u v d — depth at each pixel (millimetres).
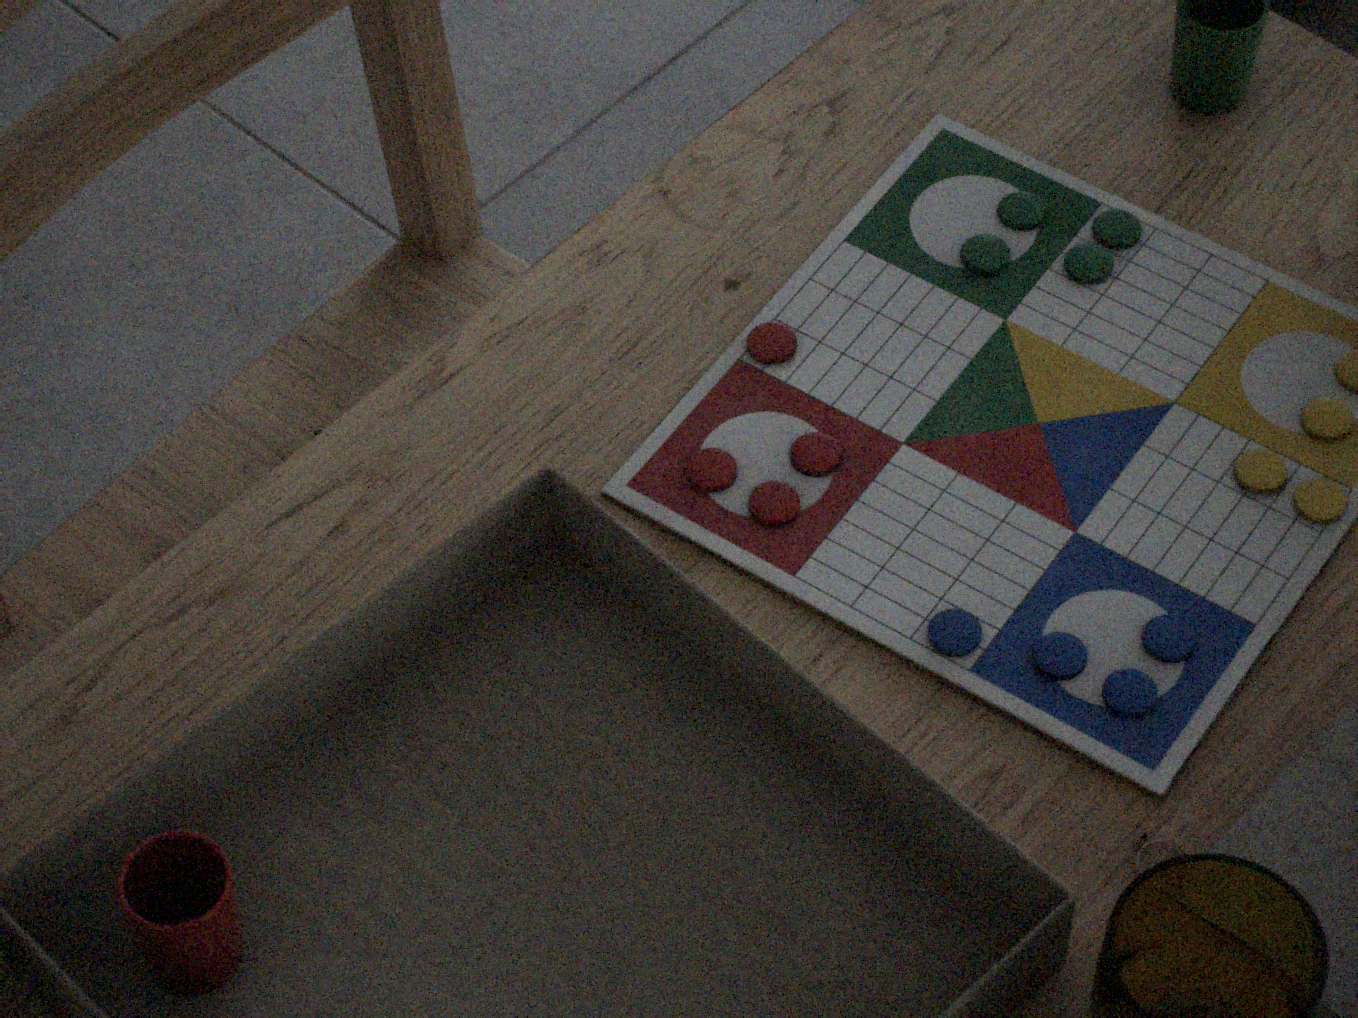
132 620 1239
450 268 1753
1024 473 1273
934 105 1415
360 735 1199
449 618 1232
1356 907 1145
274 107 2479
